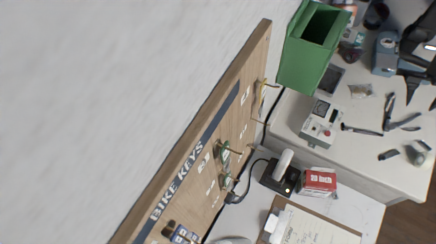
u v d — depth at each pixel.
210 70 0.296
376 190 0.882
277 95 0.894
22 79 0.116
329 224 0.751
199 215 0.504
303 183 0.729
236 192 0.815
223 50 0.305
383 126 0.882
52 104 0.135
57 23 0.119
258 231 0.760
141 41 0.174
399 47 1.001
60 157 0.155
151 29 0.177
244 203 0.798
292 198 0.795
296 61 0.619
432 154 0.779
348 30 0.945
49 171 0.152
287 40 0.585
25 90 0.119
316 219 0.760
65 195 0.173
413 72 0.674
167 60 0.211
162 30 0.188
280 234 0.745
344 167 0.843
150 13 0.170
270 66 0.582
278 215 0.764
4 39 0.103
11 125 0.121
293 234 0.746
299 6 0.582
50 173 0.153
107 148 0.191
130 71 0.177
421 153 0.804
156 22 0.179
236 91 0.360
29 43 0.112
